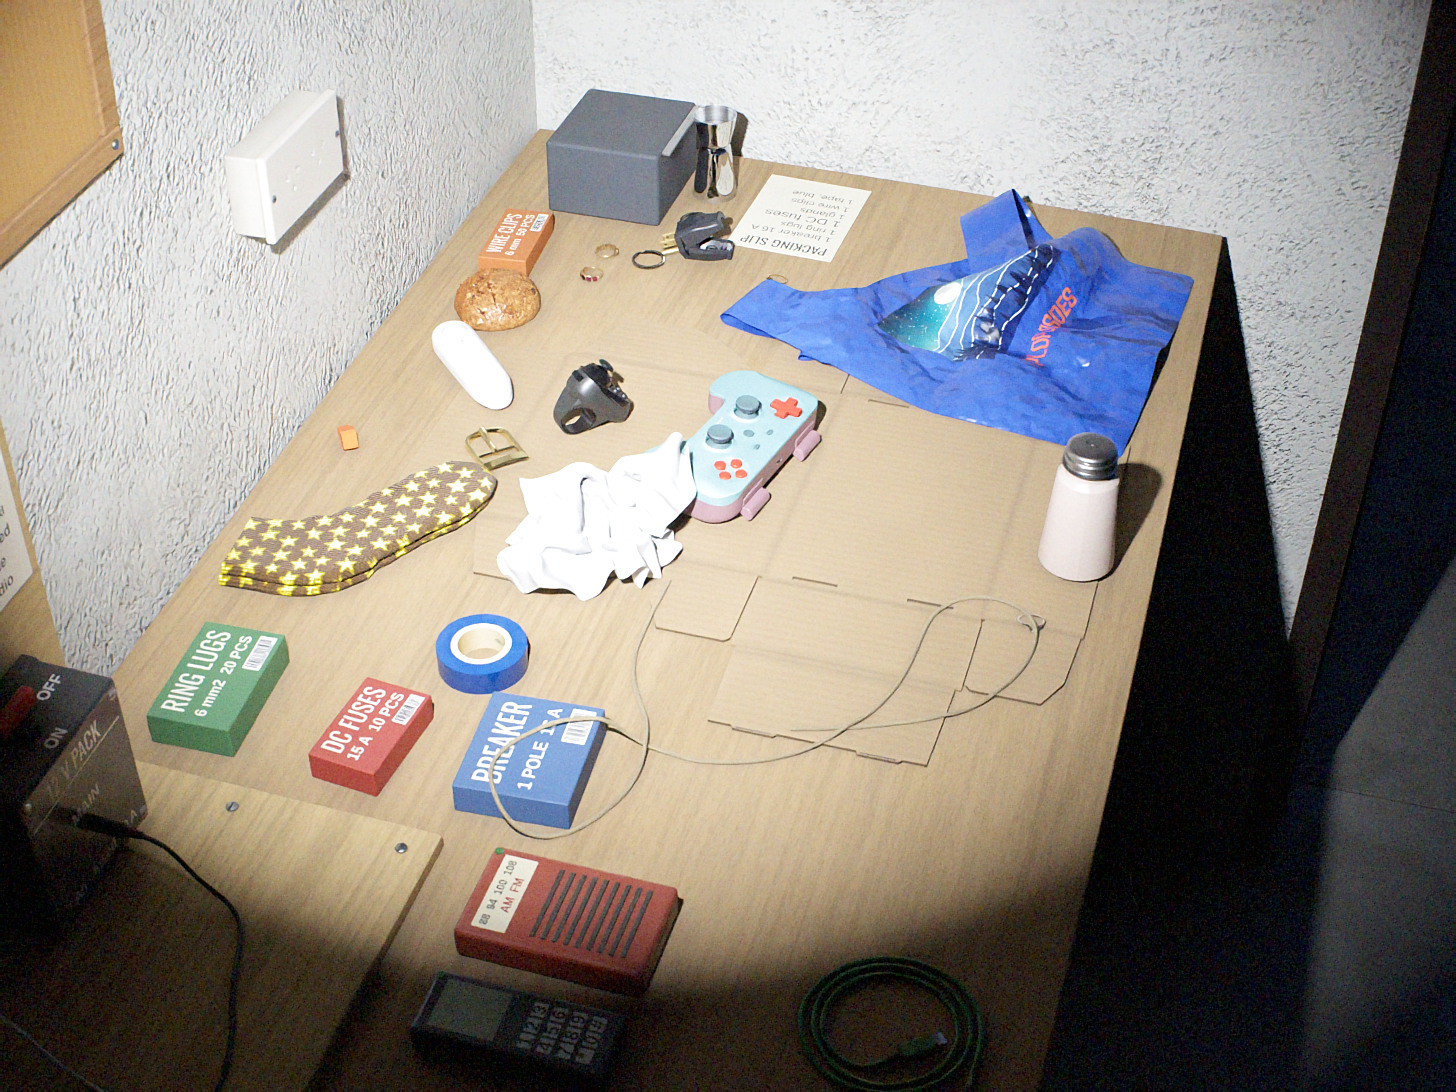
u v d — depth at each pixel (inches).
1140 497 62.74
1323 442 80.80
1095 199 76.70
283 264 61.70
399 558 59.54
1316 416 80.13
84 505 52.96
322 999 46.56
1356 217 74.14
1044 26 72.71
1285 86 71.62
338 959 47.49
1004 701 55.61
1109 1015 89.24
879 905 49.94
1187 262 73.63
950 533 60.92
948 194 76.84
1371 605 111.14
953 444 64.34
